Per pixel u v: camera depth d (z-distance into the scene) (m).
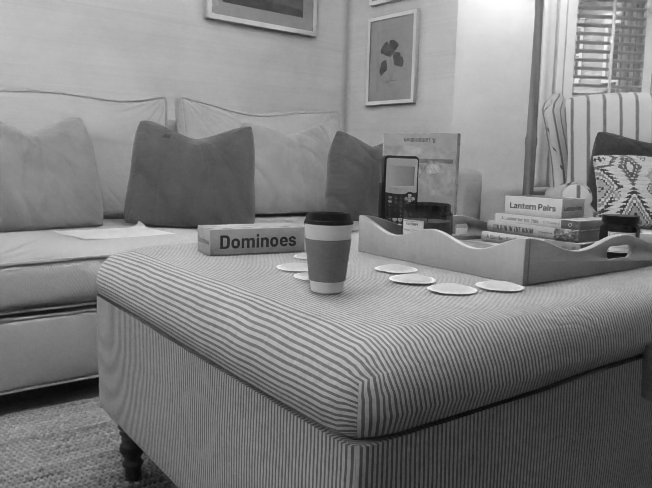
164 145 2.108
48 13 2.438
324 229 0.828
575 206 1.338
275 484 0.727
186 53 2.822
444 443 0.683
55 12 2.454
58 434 1.496
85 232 1.915
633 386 0.918
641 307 0.925
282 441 0.712
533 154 2.669
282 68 3.154
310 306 0.779
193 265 1.051
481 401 0.705
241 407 0.784
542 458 0.797
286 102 3.194
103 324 1.219
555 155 2.569
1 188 1.865
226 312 0.825
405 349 0.662
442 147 1.454
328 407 0.631
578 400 0.834
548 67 2.854
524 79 2.872
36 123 2.169
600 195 2.203
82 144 2.072
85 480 1.290
